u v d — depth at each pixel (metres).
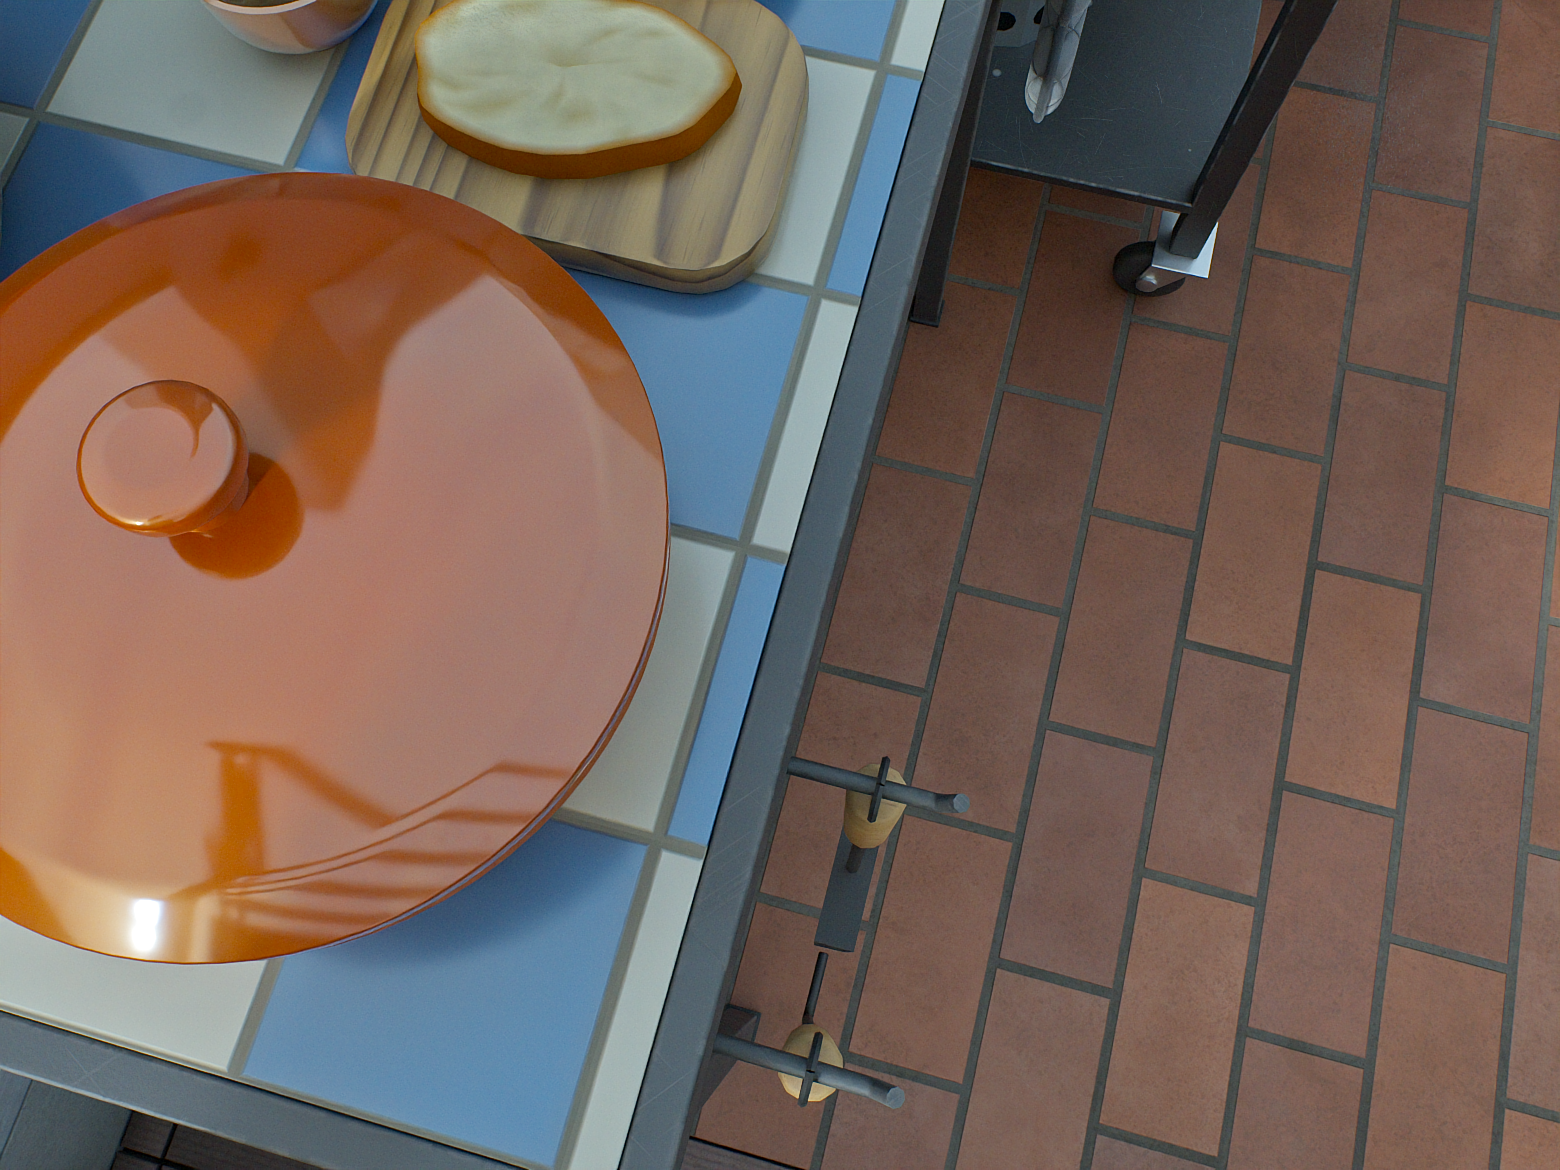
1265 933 1.204
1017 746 1.262
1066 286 1.418
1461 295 1.405
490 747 0.315
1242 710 1.269
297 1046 0.377
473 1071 0.374
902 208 0.461
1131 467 1.350
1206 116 1.265
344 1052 0.376
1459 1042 1.171
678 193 0.443
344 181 0.376
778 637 0.413
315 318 0.337
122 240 0.360
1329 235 1.431
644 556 0.338
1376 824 1.232
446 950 0.384
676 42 0.446
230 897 0.307
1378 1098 1.158
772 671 0.409
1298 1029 1.177
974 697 1.278
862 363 0.442
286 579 0.312
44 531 0.318
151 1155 1.189
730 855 0.392
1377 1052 1.170
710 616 0.415
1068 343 1.396
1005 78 1.283
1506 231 1.429
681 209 0.441
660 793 0.398
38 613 0.312
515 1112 0.370
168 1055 0.377
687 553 0.422
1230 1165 1.143
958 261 1.430
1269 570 1.313
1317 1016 1.180
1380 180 1.452
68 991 0.383
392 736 0.310
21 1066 0.377
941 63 0.480
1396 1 1.527
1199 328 1.399
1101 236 1.436
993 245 1.435
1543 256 1.418
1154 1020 1.182
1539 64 1.496
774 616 0.416
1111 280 1.419
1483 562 1.311
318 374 0.330
